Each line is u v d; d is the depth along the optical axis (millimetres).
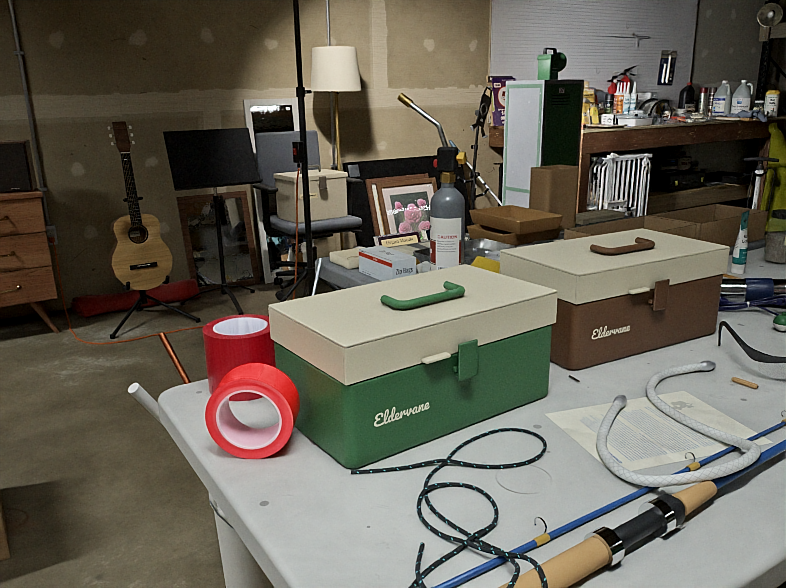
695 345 1211
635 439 893
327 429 854
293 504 767
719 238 1896
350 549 690
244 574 1512
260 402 1021
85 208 3855
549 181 2109
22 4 3462
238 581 1531
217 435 855
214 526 1946
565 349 1109
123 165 3468
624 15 5714
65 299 3915
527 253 1192
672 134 4992
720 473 747
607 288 1093
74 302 3790
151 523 1965
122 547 1863
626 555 674
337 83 4121
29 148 3376
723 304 1392
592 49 5613
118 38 3734
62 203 3785
